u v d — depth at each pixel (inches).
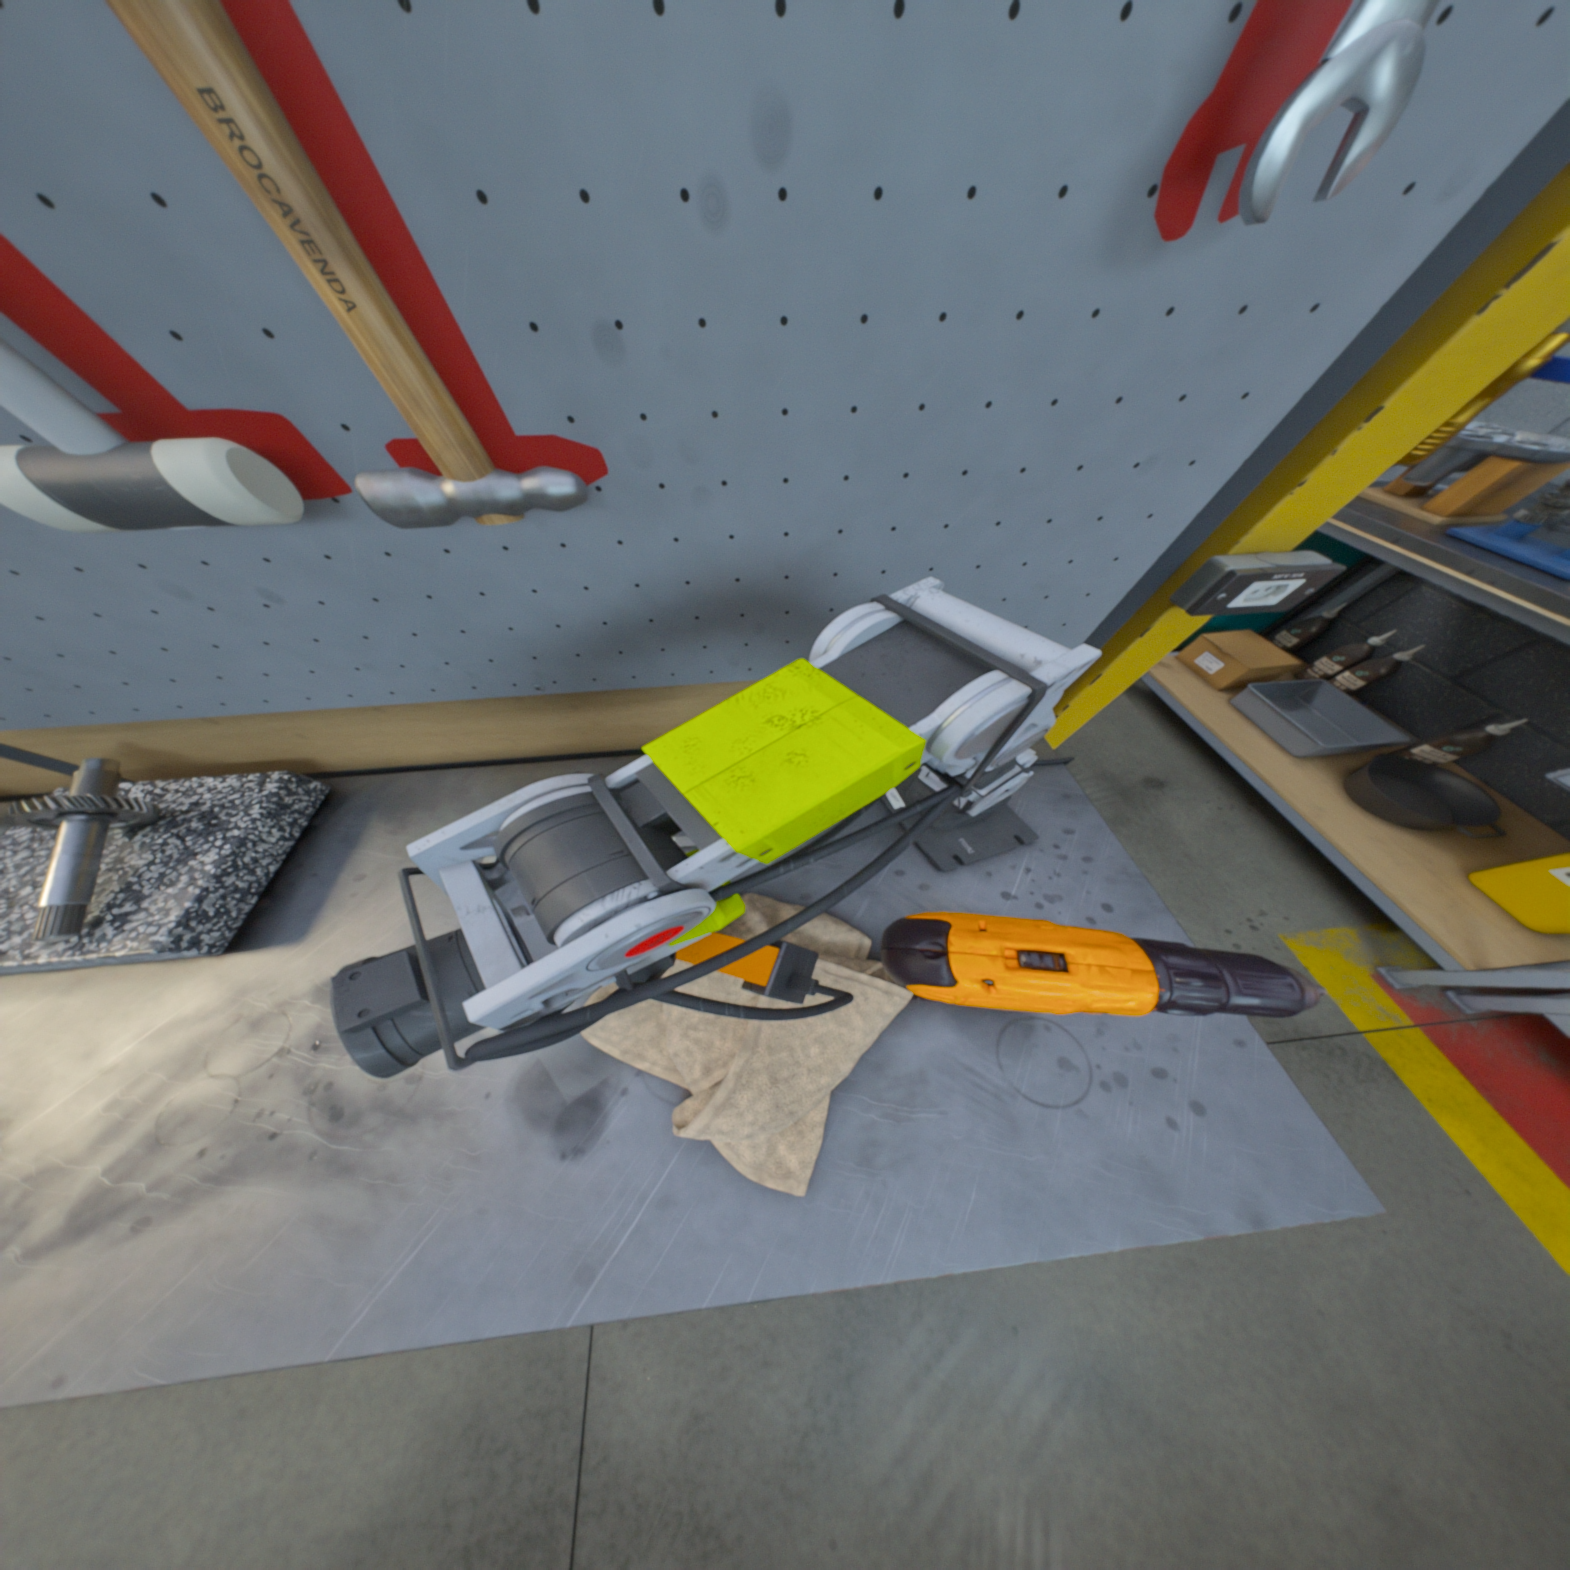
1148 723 69.33
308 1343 10.58
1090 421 9.89
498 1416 28.84
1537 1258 32.84
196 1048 14.52
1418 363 9.95
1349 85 5.24
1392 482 42.90
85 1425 28.77
